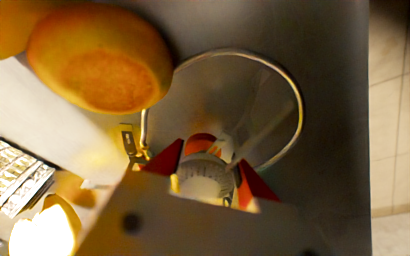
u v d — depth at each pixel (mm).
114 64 100
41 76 101
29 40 88
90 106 126
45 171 194
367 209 230
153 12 126
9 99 169
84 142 193
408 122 1175
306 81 147
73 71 99
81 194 242
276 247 62
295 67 142
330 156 187
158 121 174
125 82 115
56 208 201
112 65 101
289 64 141
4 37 107
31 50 89
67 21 82
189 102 162
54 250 190
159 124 176
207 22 128
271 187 217
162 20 129
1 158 175
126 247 51
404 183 1465
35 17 104
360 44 131
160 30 132
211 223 64
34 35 86
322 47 133
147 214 61
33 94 165
